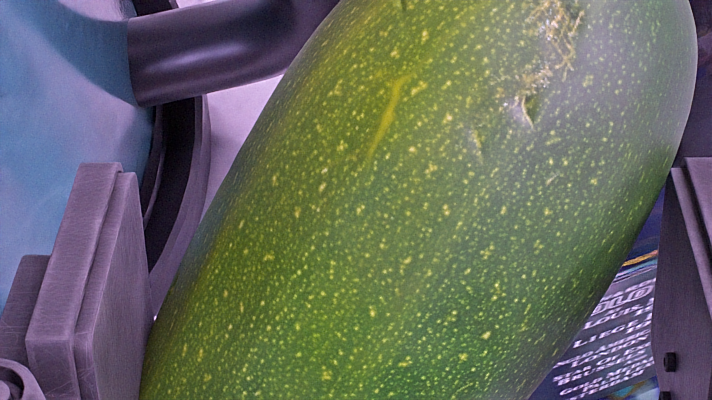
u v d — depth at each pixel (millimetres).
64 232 187
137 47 399
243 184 195
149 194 431
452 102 180
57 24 345
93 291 179
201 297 196
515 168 181
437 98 181
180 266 209
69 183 375
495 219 182
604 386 397
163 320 205
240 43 392
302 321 187
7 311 187
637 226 195
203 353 195
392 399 188
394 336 185
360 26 188
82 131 371
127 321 195
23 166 350
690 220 188
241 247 193
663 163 193
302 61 197
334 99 187
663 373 204
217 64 395
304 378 188
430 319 185
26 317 186
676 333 195
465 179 180
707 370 174
